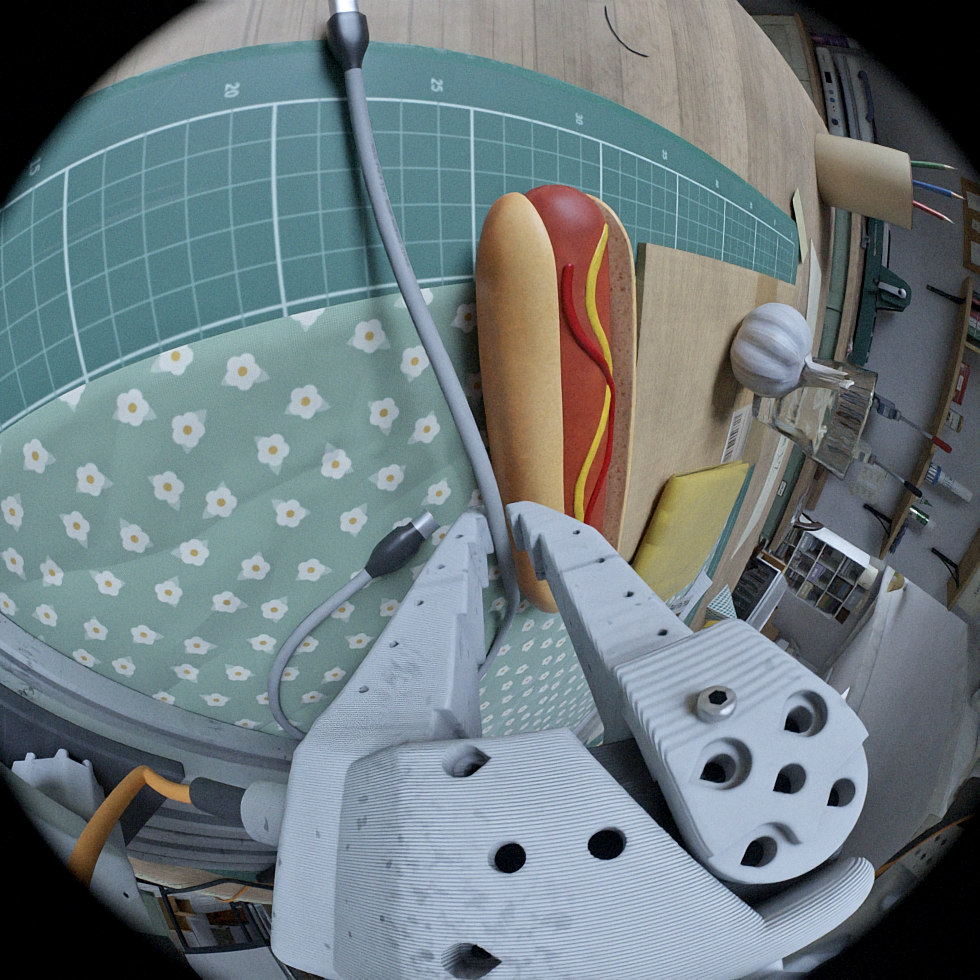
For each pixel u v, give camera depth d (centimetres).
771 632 482.6
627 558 22.2
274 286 6.9
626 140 9.7
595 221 7.3
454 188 8.0
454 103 6.6
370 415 9.8
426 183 7.6
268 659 10.9
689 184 12.3
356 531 11.1
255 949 88.8
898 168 12.6
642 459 18.1
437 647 5.9
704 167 12.3
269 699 11.2
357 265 7.8
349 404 9.3
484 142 7.6
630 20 6.7
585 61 7.4
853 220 68.0
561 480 10.6
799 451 122.0
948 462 91.9
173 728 8.1
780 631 480.7
